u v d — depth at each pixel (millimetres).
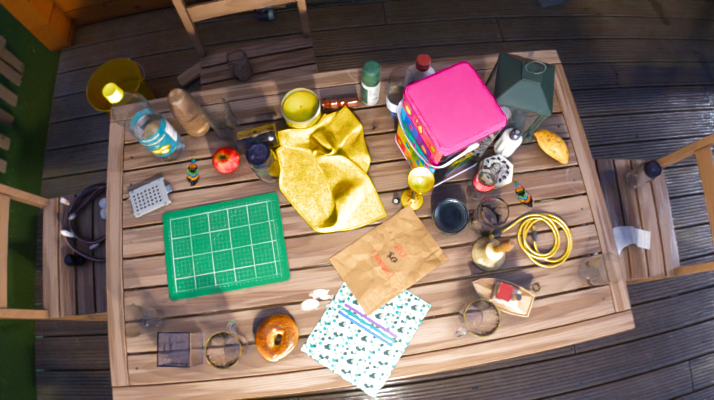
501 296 888
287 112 1031
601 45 2012
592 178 1043
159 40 2018
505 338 941
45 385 1566
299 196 1029
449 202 995
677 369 1580
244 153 1005
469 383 1589
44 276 1257
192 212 1018
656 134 1877
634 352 1608
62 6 1891
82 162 1842
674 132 1882
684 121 1901
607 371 1589
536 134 1045
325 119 1068
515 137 964
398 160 1070
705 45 2036
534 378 1591
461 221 984
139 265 985
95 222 1307
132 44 2014
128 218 1016
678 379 1568
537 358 1611
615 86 1946
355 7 2058
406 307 959
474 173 1047
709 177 1147
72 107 1922
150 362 923
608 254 990
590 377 1586
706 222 1759
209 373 919
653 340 1618
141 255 993
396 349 933
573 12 2068
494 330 850
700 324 1629
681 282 1683
